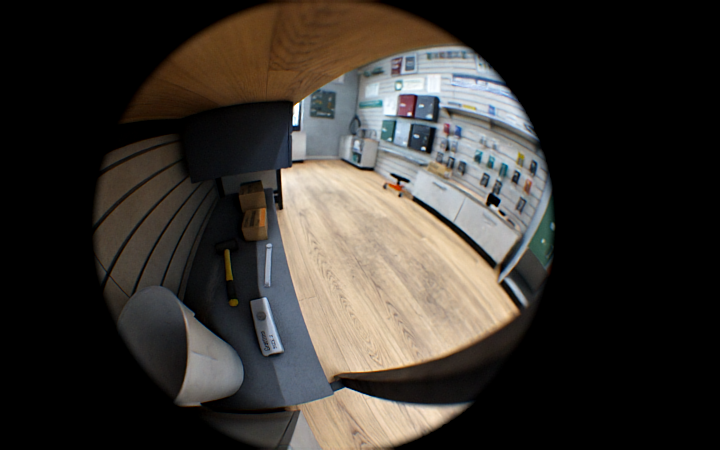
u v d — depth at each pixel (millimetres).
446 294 673
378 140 2448
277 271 553
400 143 1860
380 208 1491
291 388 230
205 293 417
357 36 71
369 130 2587
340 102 2566
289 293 482
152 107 107
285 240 1007
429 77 1009
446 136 1242
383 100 1975
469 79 540
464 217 1080
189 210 574
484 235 873
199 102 244
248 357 283
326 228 1149
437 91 1038
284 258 611
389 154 2295
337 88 2340
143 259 221
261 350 285
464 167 1115
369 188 1942
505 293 546
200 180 533
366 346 491
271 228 767
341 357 454
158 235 317
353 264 876
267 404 177
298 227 1135
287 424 118
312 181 1983
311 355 318
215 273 498
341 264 872
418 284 753
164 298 170
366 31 59
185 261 478
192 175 501
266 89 295
